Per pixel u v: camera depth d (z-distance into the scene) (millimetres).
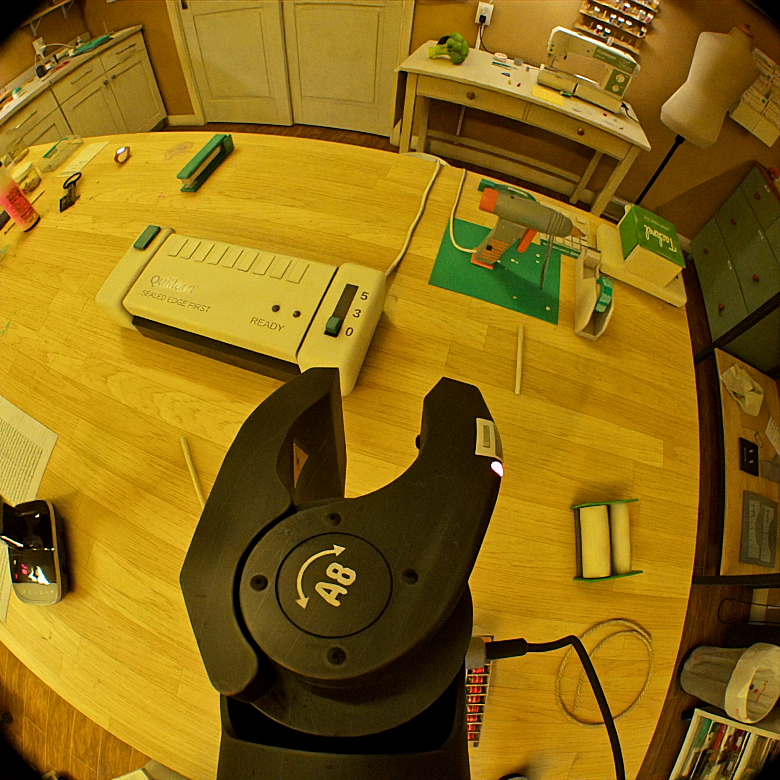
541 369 453
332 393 139
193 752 240
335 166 582
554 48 1051
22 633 250
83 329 422
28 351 400
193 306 366
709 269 1648
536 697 299
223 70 1698
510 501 386
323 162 585
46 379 387
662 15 837
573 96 1215
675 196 1688
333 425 144
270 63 1644
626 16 930
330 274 394
